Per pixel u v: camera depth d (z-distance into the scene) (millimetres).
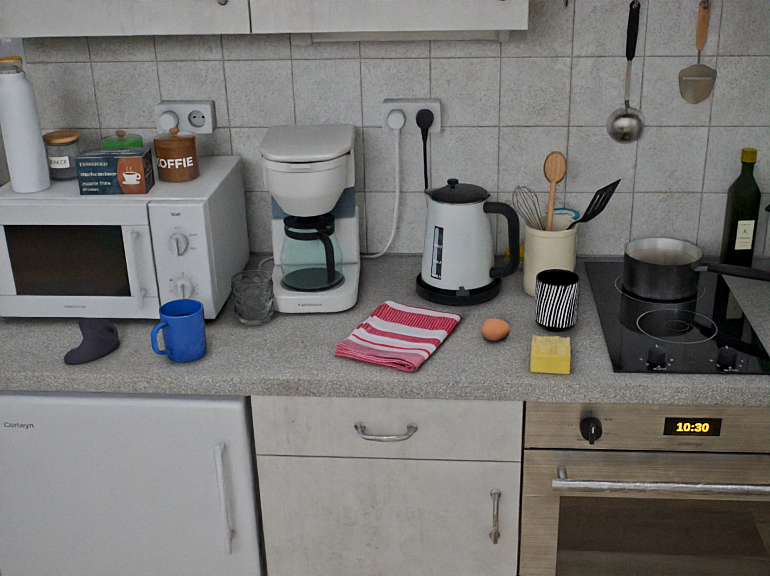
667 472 1760
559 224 2027
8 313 1953
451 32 1958
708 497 1775
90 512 1884
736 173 2102
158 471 1829
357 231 2074
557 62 2039
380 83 2089
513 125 2101
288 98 2120
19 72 1839
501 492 1806
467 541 1859
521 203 2172
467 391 1702
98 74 2134
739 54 2000
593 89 2055
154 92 2140
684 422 1714
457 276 1966
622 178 2128
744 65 2008
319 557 1905
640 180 2127
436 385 1702
